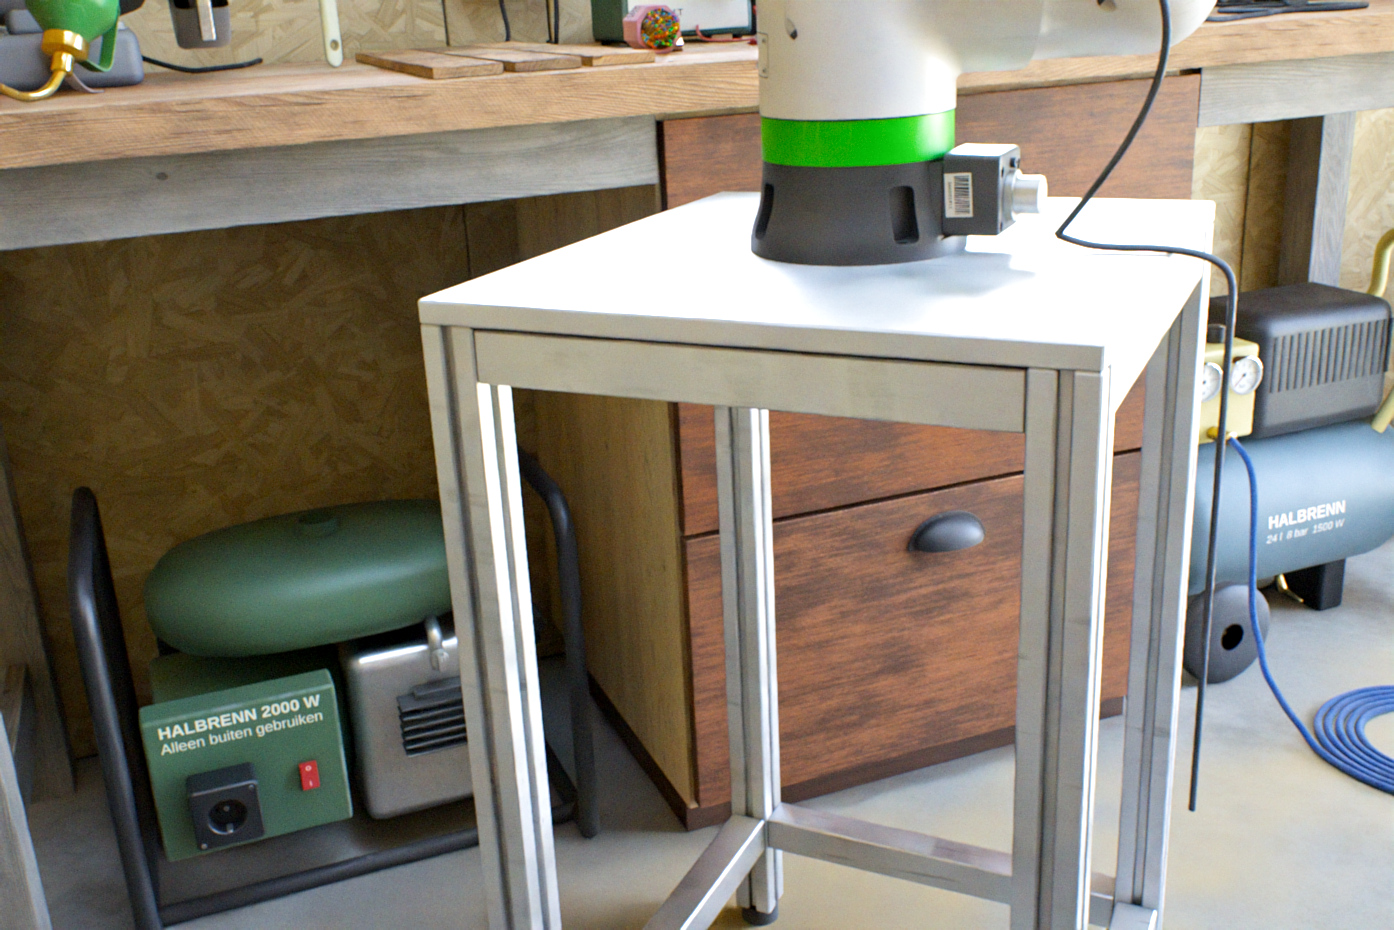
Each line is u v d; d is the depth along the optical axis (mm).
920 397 772
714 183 1395
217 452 1877
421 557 1579
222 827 1482
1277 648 2059
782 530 1542
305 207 1261
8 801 1306
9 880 1327
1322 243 2363
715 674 1563
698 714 1570
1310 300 1988
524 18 1863
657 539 1575
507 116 1271
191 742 1474
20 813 1356
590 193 1597
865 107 911
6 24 1377
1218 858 1587
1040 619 780
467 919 1549
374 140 1267
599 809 1744
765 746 1437
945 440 1588
